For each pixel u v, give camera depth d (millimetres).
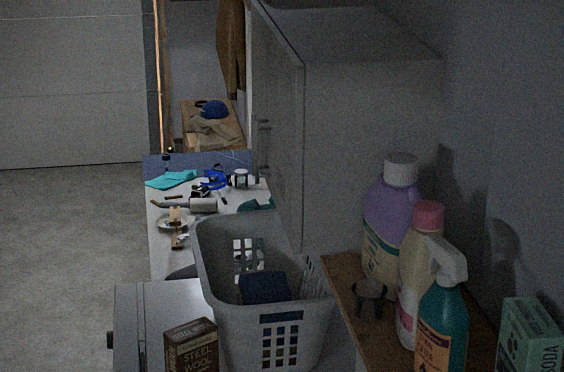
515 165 1501
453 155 1800
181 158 3826
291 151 1881
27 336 4137
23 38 5723
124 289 2624
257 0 2487
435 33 1861
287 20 2137
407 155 1704
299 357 2184
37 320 4267
